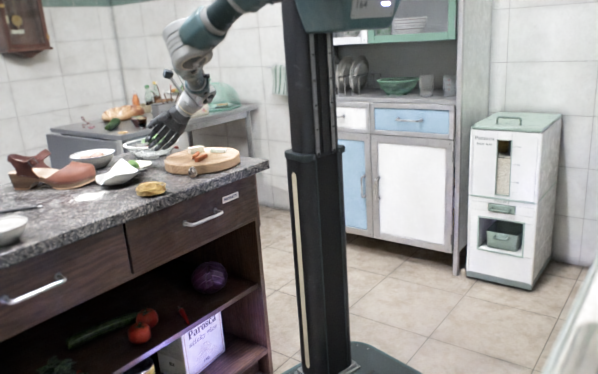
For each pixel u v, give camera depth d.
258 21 3.419
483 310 2.282
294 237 1.401
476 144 2.364
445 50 2.724
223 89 3.775
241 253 1.851
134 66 4.312
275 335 2.200
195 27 1.138
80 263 1.242
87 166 1.534
